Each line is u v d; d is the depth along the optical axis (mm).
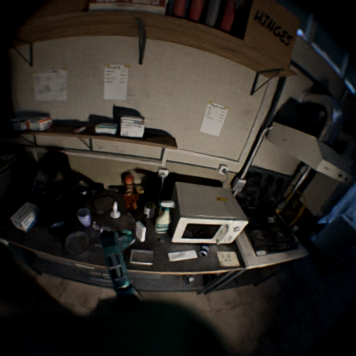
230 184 1175
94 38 507
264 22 331
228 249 855
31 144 827
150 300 89
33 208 667
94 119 796
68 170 1001
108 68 623
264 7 287
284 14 288
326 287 1259
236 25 430
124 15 329
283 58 419
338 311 885
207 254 802
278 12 288
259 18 324
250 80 688
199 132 897
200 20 435
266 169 1097
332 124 518
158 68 653
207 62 637
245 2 324
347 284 1222
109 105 756
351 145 753
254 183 1154
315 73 592
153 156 987
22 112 671
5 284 733
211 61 633
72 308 870
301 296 1203
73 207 879
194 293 1263
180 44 571
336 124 499
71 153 901
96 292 1069
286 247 894
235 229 766
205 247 784
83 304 936
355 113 710
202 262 750
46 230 668
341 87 604
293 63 558
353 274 1375
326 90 622
